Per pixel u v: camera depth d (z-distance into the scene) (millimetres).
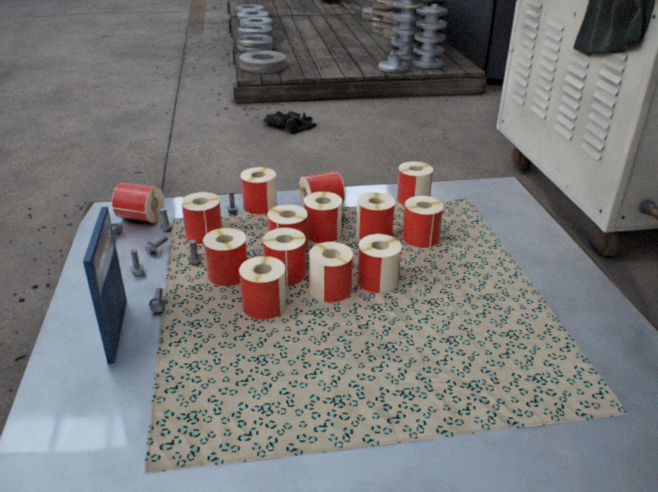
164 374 1226
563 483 1022
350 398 1178
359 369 1246
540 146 2022
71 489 1001
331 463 1052
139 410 1147
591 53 1666
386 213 1611
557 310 1419
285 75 2963
